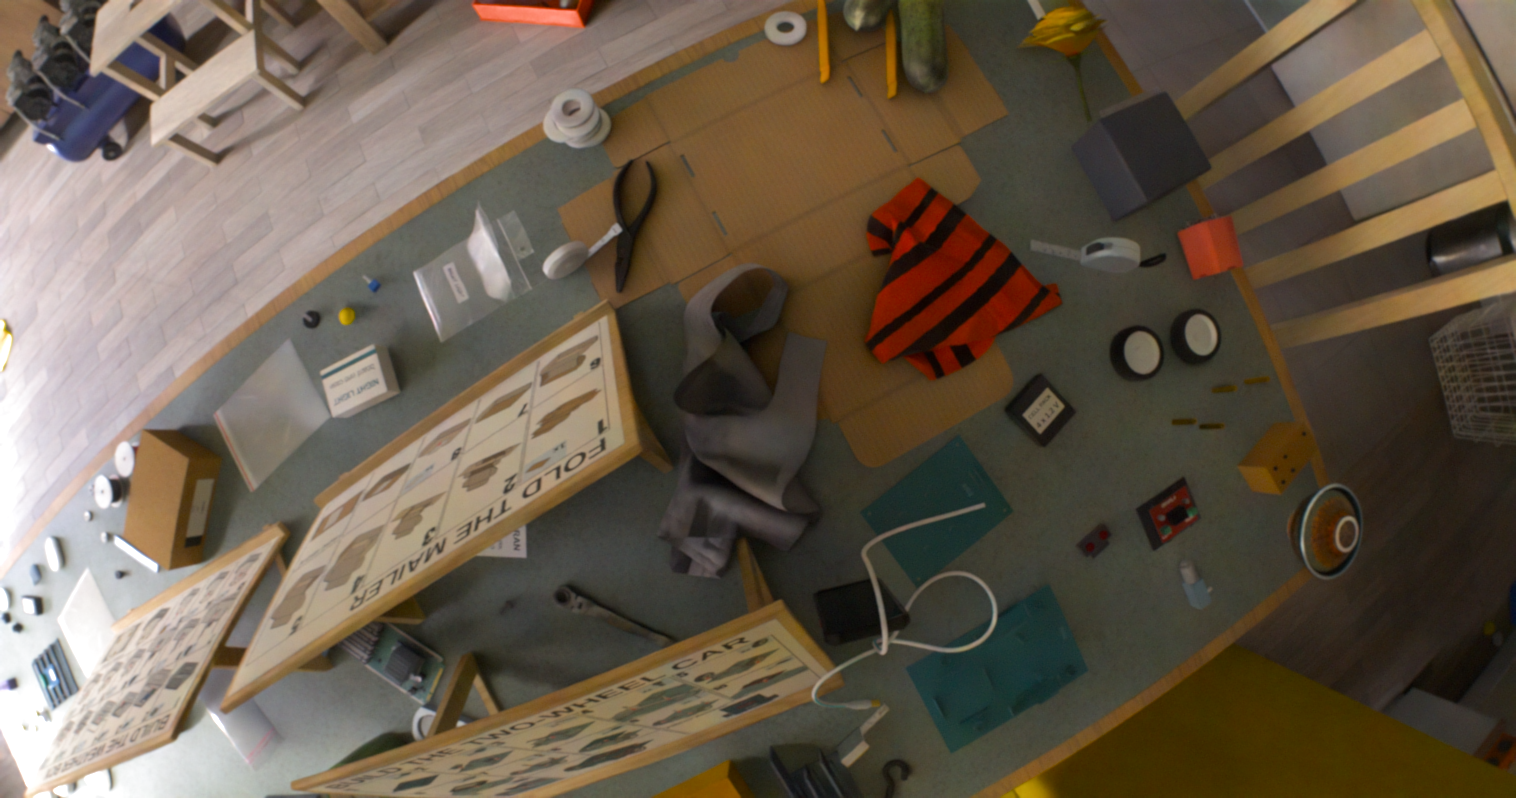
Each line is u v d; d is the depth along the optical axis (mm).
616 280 663
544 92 1428
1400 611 1399
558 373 574
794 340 665
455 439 576
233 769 661
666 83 679
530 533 668
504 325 673
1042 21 618
